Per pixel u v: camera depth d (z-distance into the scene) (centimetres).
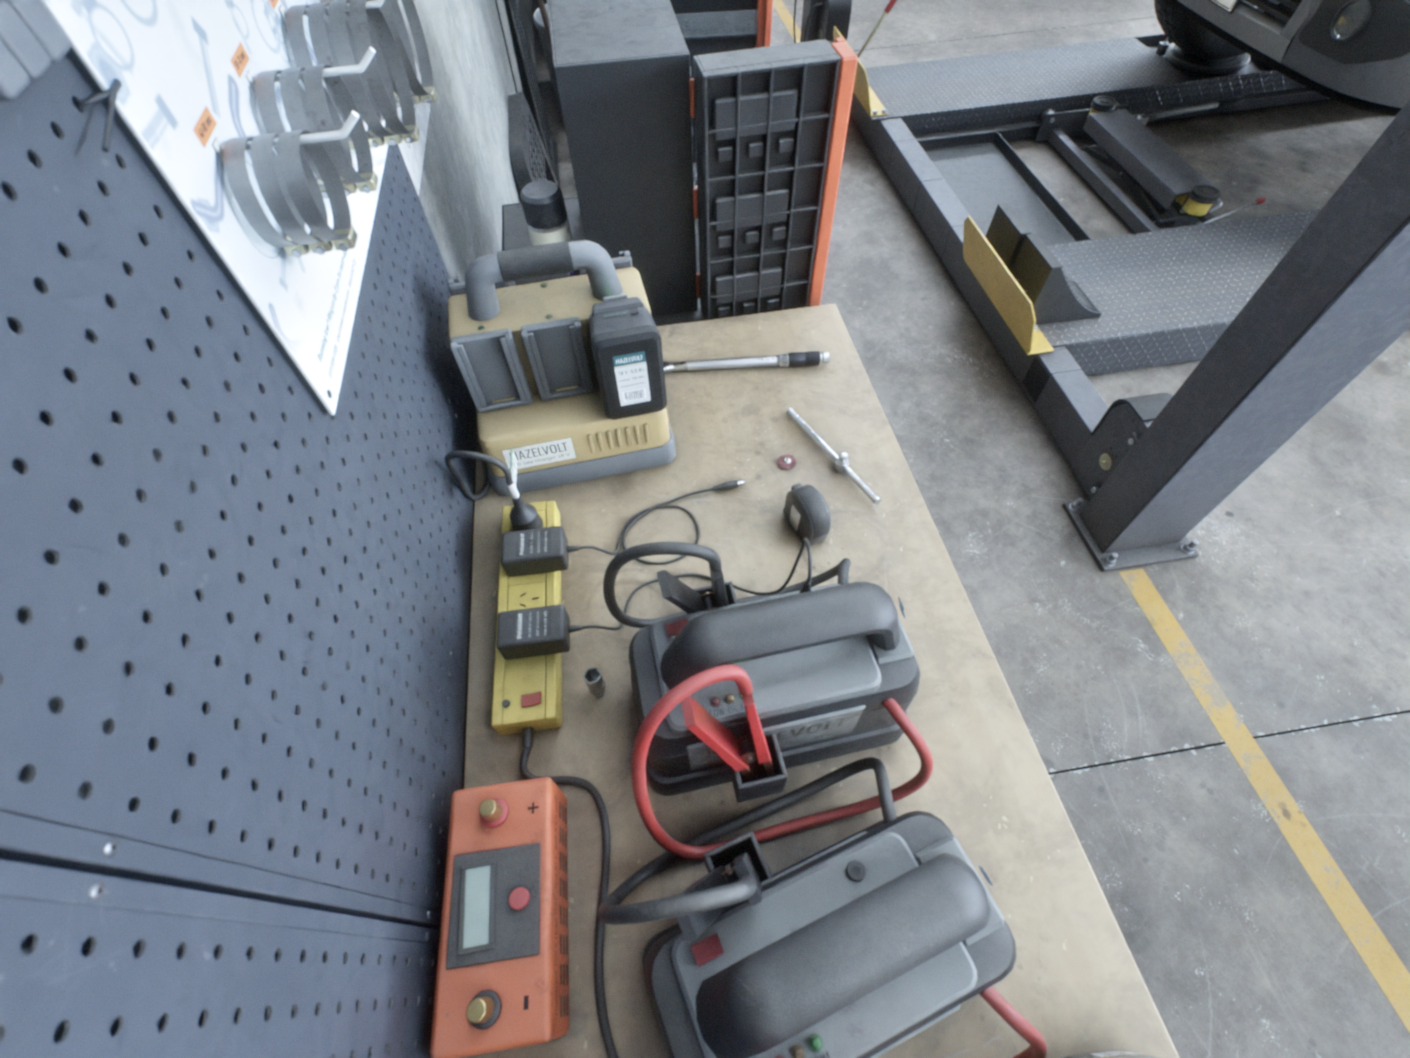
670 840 58.4
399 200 75.5
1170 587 181.8
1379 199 108.8
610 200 95.7
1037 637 174.3
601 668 73.4
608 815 64.7
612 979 57.3
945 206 260.5
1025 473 205.4
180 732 30.5
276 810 36.6
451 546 74.8
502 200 173.6
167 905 28.5
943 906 41.8
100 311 29.7
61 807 24.4
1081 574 184.7
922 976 44.8
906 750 67.6
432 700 62.0
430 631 64.1
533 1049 54.8
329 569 46.4
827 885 47.9
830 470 88.6
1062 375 205.7
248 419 39.5
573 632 76.0
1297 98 327.9
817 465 89.2
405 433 65.6
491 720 70.4
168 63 36.2
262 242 42.8
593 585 79.5
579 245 73.5
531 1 436.5
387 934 47.0
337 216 45.0
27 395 25.6
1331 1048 126.3
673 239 102.3
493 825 56.4
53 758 24.4
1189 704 163.4
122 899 26.4
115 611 28.0
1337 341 126.5
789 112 84.9
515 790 58.4
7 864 22.3
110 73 31.7
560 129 339.0
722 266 102.2
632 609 77.5
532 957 51.4
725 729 55.3
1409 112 103.5
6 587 23.6
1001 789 65.2
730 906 48.7
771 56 81.9
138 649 28.9
